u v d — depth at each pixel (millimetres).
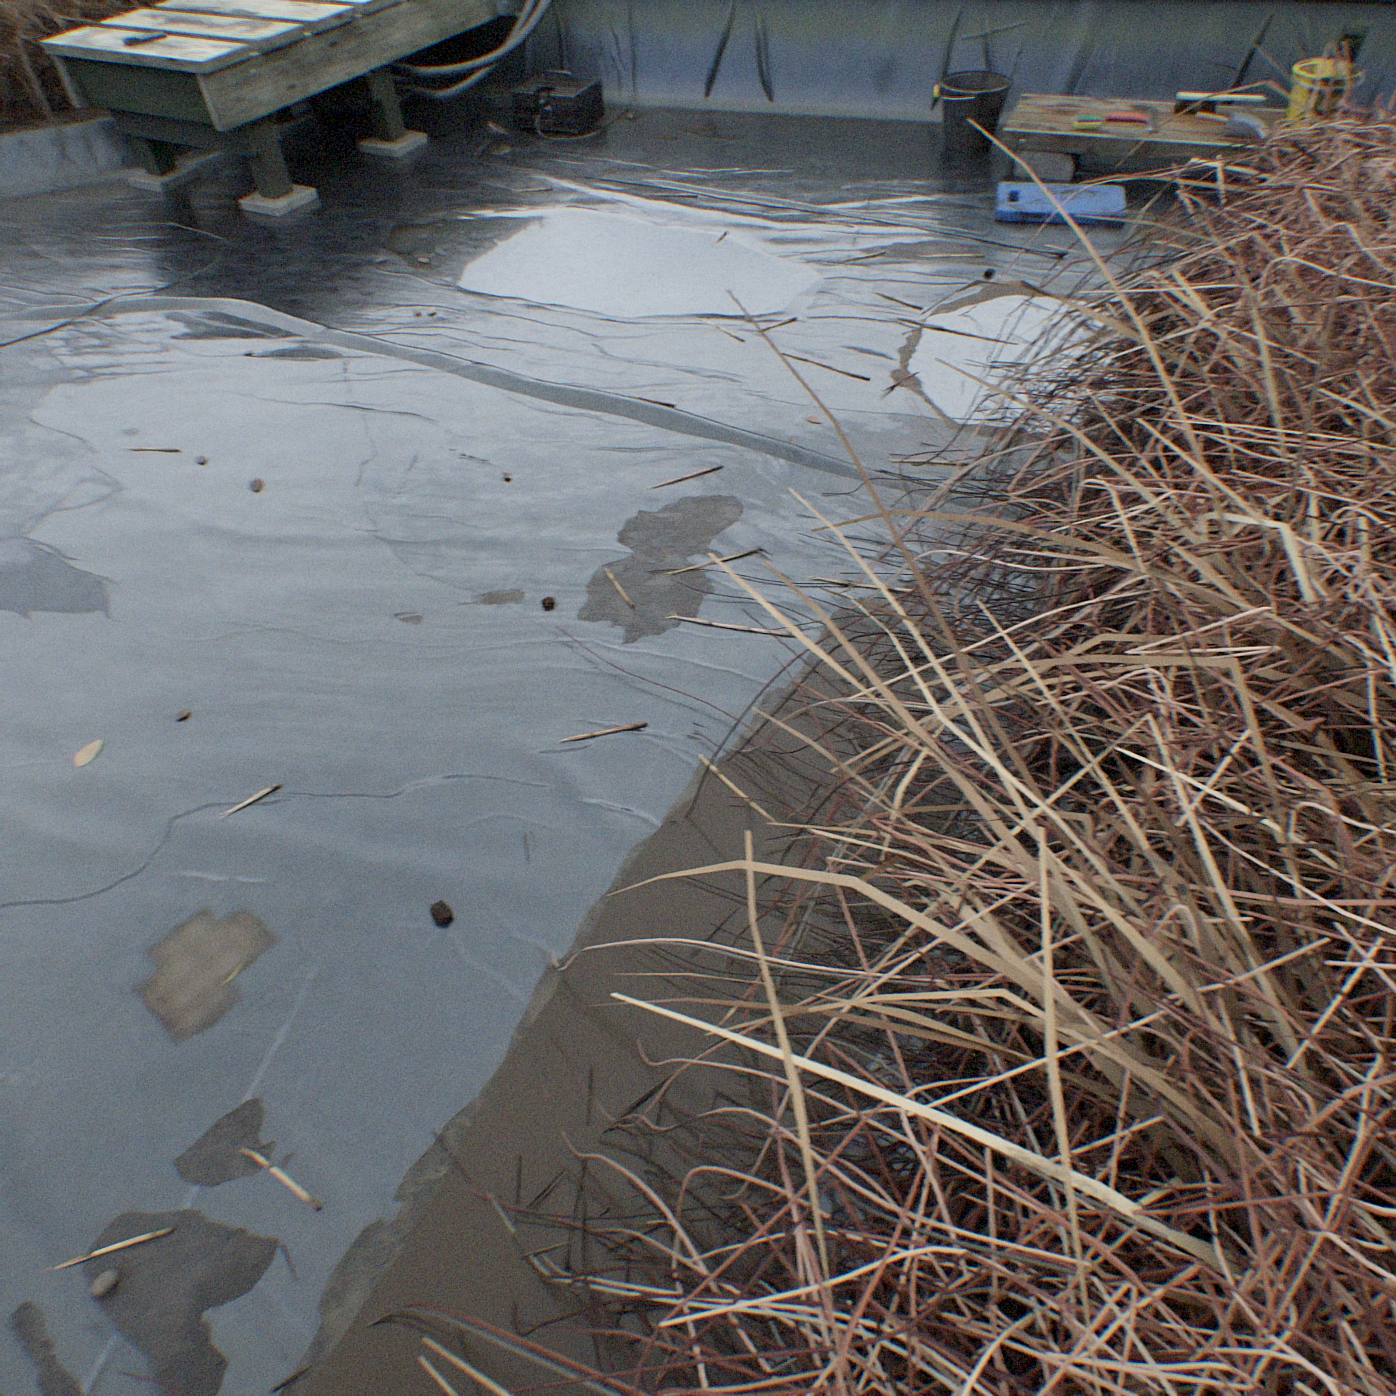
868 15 4358
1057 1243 1075
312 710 2157
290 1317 1363
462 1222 1440
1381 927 907
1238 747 1201
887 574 2359
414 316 3416
